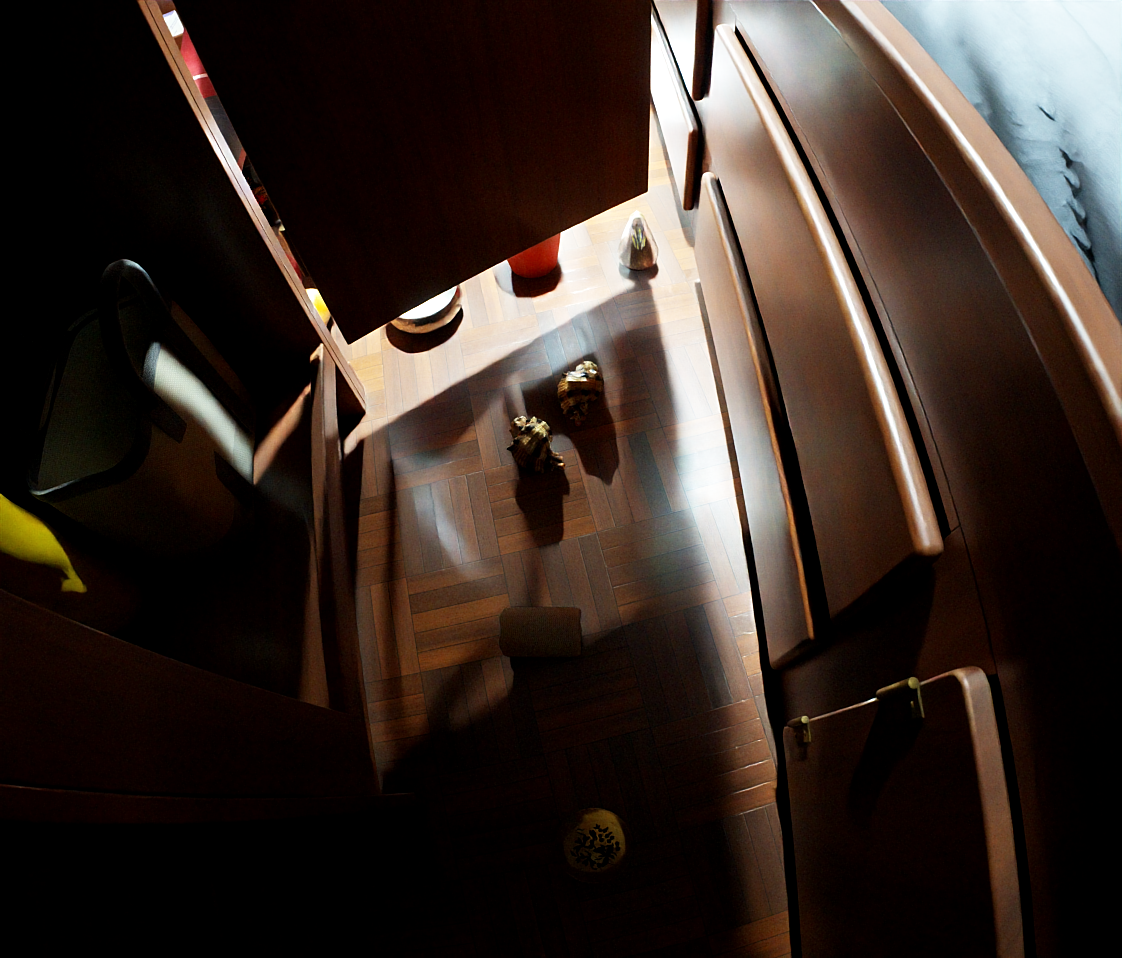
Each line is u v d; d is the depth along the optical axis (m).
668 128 0.995
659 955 0.526
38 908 0.206
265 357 0.725
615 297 0.942
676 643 0.691
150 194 0.492
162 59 0.392
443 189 0.649
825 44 0.378
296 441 0.699
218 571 0.626
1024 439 0.234
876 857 0.339
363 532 0.786
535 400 0.862
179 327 0.551
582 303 0.940
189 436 0.535
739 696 0.656
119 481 0.452
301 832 0.541
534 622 0.661
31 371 0.615
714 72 0.630
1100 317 0.186
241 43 0.410
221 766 0.304
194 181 0.498
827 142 0.411
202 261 0.577
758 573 0.661
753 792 0.603
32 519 0.441
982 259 0.251
